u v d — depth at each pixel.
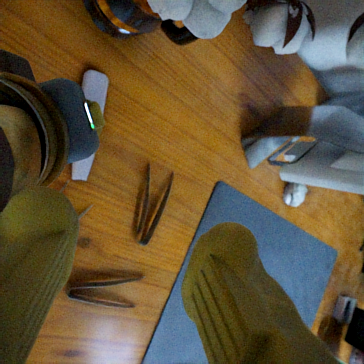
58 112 0.156
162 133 0.472
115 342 0.480
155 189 0.480
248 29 0.544
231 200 0.581
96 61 0.397
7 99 0.136
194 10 0.196
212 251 0.088
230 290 0.074
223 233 0.089
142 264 0.487
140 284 0.491
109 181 0.433
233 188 0.579
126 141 0.439
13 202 0.077
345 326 0.984
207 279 0.087
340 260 0.892
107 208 0.437
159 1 0.188
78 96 0.170
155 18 0.324
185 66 0.478
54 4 0.359
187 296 0.096
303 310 0.804
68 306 0.426
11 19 0.337
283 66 0.614
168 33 0.357
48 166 0.146
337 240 0.863
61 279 0.086
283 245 0.705
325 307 0.882
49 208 0.076
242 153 0.583
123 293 0.475
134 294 0.487
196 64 0.490
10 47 0.340
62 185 0.396
